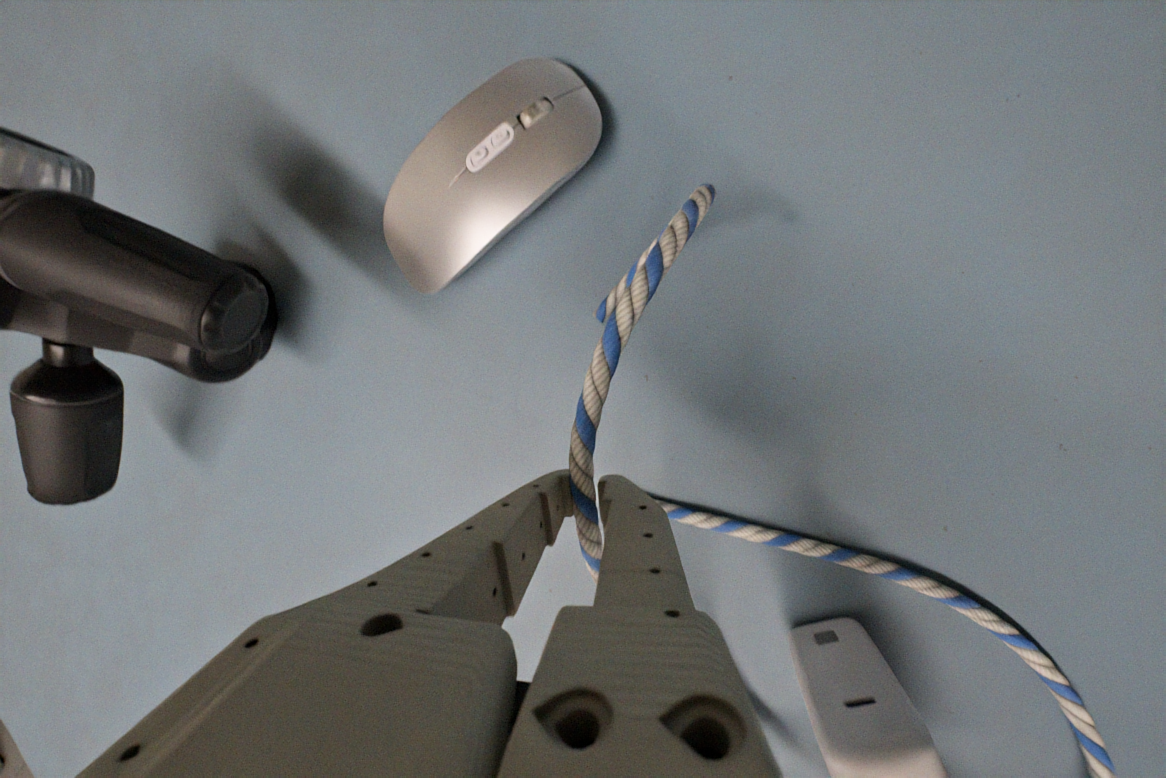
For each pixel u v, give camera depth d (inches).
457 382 8.23
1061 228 5.78
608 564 2.86
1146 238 5.55
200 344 5.54
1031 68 5.84
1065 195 5.77
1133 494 5.63
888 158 6.30
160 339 6.97
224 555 9.90
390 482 8.67
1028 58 5.85
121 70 10.55
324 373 9.07
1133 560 5.64
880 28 6.30
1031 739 5.96
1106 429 5.69
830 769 4.53
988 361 6.02
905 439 6.30
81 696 11.33
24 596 11.91
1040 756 5.93
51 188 5.90
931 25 6.13
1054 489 5.85
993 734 6.07
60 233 5.02
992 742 6.08
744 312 6.85
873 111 6.34
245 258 9.59
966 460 6.11
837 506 6.55
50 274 5.04
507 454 7.98
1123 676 5.69
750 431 6.86
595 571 4.61
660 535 3.13
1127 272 5.61
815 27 6.52
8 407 11.96
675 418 7.17
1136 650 5.65
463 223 7.19
